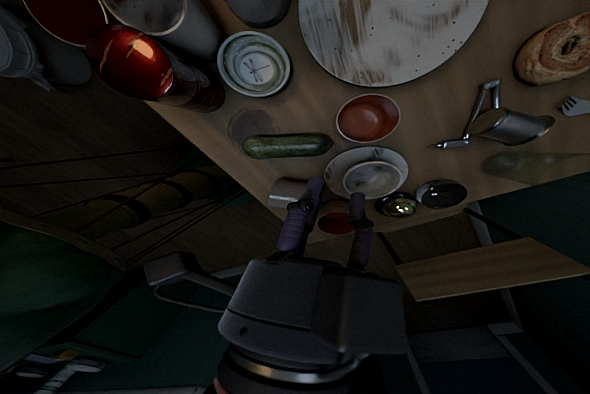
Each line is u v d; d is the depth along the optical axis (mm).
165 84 196
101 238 1539
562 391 1584
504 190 375
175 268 121
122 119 968
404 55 251
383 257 1544
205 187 695
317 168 362
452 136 317
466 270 520
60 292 202
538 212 711
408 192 386
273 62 260
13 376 1339
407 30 236
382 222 438
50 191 1268
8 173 1194
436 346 2191
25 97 923
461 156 337
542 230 756
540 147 322
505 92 277
